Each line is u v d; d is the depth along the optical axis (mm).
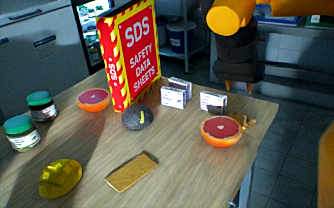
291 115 2314
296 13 503
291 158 1929
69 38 2481
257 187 1747
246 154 764
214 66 721
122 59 861
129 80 919
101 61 3024
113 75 883
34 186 720
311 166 1864
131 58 907
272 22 2273
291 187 1736
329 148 99
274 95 2534
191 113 933
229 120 818
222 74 706
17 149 818
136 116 860
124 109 945
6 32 2045
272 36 2881
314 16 2108
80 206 661
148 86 1050
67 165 711
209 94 905
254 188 1742
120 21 820
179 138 834
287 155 1953
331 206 104
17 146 811
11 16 2043
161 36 3070
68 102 1035
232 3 518
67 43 2476
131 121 862
